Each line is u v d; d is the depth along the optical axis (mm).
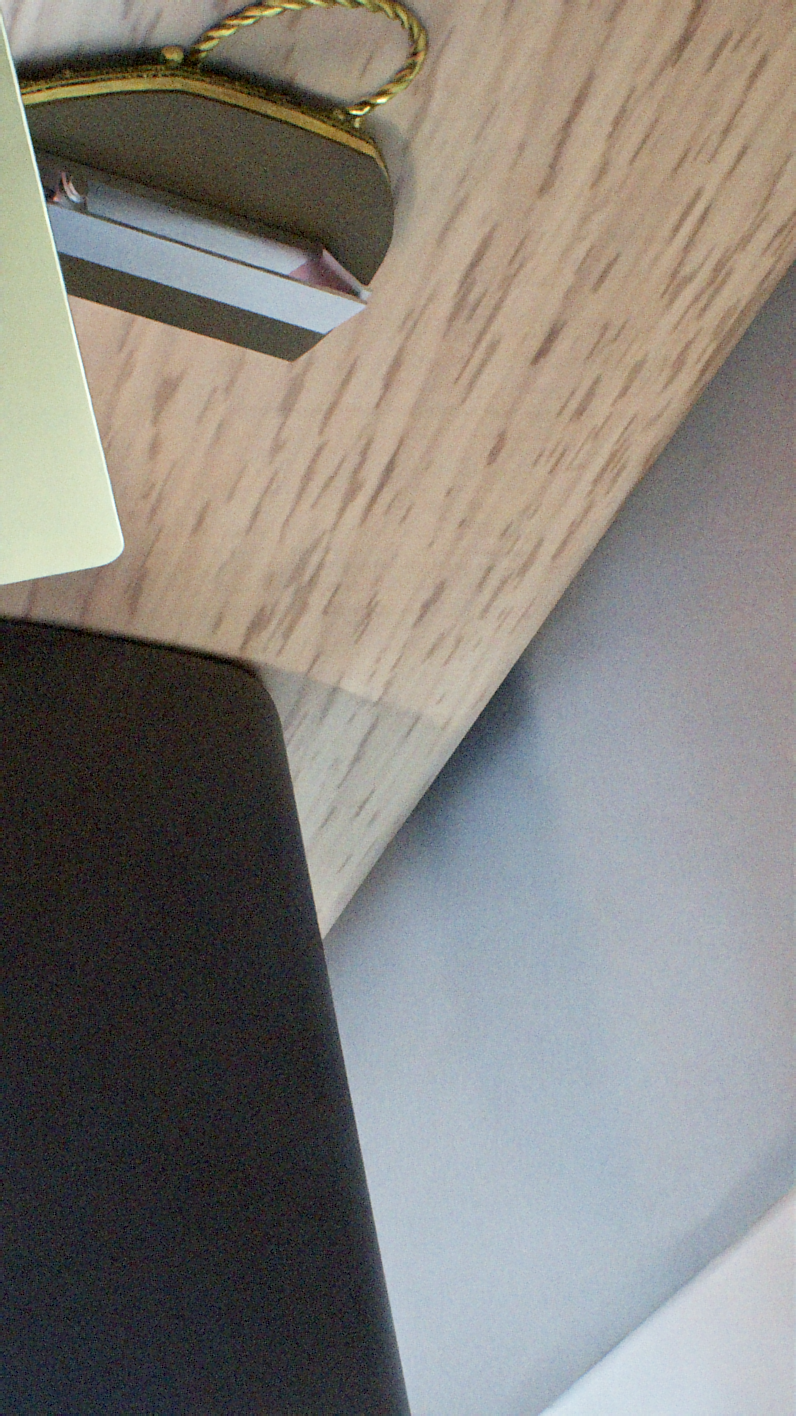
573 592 494
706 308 406
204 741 451
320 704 478
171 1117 425
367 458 423
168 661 452
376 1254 439
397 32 350
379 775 501
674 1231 474
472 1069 535
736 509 448
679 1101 471
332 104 359
